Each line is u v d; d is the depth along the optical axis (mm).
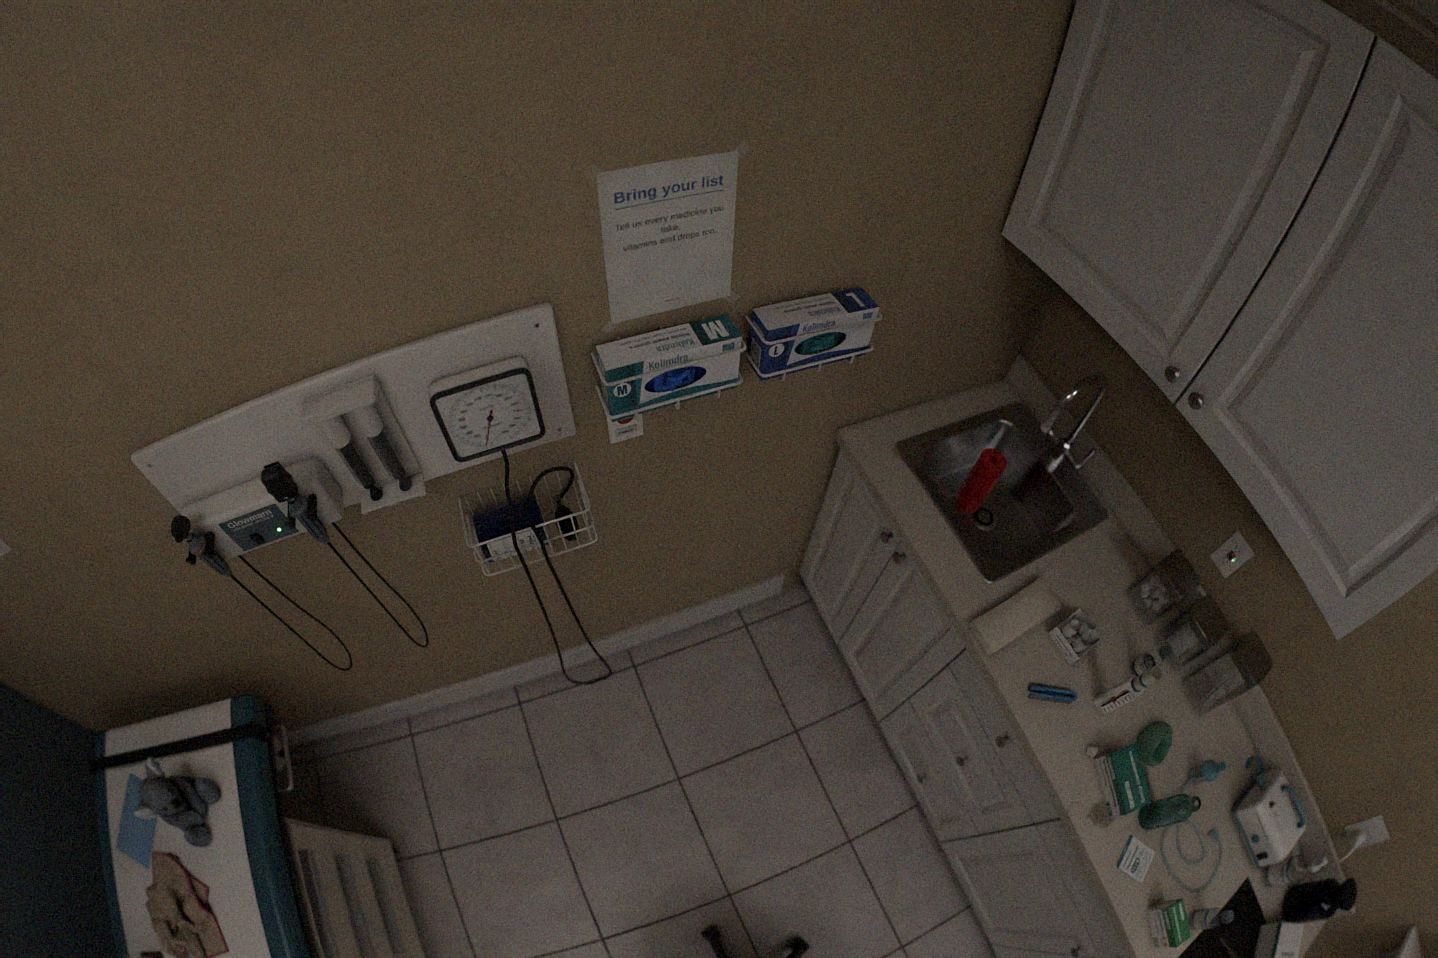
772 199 894
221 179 501
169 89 378
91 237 432
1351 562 547
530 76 600
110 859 749
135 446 684
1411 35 251
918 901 1567
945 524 1350
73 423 580
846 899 1582
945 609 1251
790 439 1466
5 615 691
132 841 793
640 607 1884
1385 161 333
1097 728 1051
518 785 1767
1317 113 402
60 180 352
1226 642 1067
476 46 541
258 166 518
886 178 934
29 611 735
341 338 767
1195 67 557
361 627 1358
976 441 1592
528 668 1903
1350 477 535
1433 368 358
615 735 1895
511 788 1758
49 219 371
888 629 1603
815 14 650
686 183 815
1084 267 965
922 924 1518
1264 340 642
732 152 799
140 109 370
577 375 1035
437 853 1595
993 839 1283
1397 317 399
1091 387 1371
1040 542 1325
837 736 1916
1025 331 1508
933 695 1445
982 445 1626
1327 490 581
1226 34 474
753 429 1373
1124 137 752
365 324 770
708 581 1928
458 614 1493
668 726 1923
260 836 907
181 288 568
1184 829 890
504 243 777
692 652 2085
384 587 1272
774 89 734
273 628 1206
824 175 889
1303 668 854
